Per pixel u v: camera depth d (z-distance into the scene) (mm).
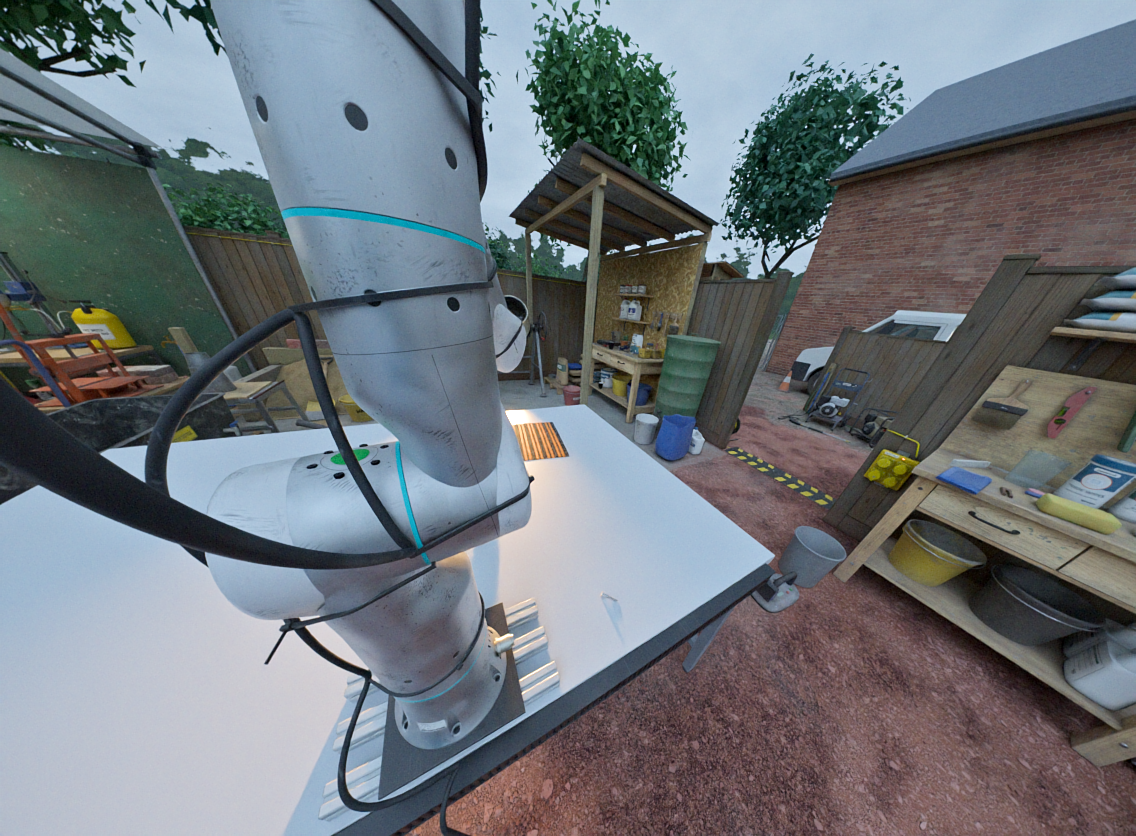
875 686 1114
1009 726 1009
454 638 273
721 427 3061
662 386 2917
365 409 166
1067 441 1125
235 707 360
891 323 4747
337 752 337
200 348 2846
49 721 317
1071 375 1093
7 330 2187
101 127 1879
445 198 133
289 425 2618
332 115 101
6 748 290
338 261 123
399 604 214
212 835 268
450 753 327
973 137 4572
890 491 1725
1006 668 1209
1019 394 1210
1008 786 855
